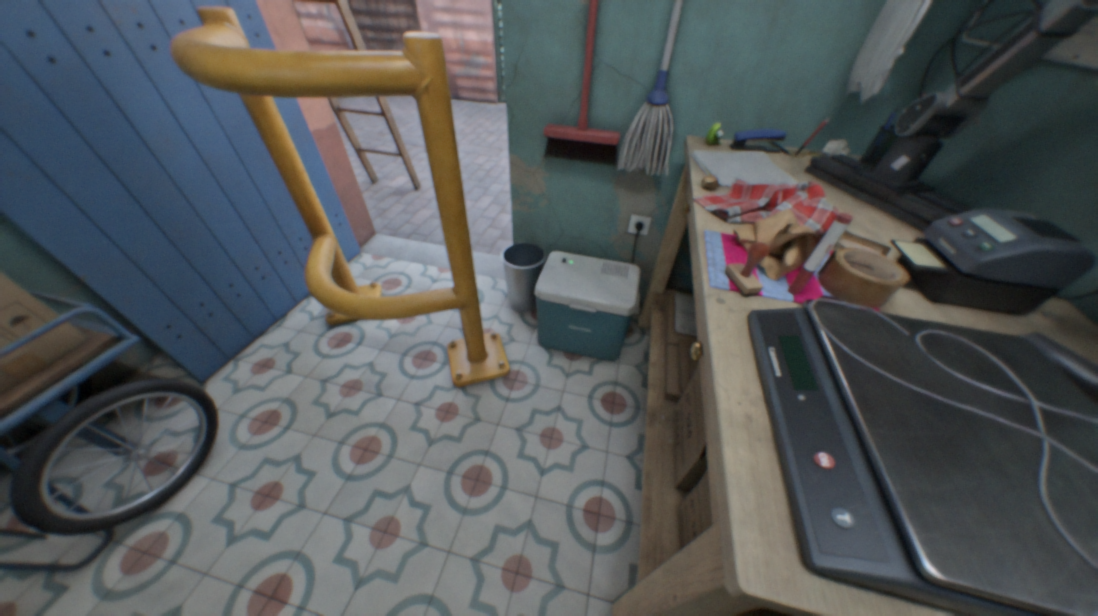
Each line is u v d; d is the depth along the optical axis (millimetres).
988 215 539
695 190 826
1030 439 331
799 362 416
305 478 1097
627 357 1503
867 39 857
